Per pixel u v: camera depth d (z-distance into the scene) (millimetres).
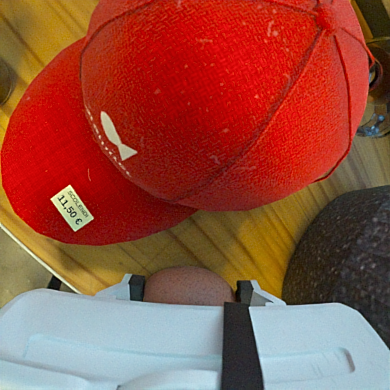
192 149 91
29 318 96
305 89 87
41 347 84
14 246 804
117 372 79
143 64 77
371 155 257
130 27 75
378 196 179
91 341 91
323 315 115
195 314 117
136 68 79
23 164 129
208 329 106
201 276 166
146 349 91
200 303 151
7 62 129
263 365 87
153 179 116
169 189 119
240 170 97
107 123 102
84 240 154
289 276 231
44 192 135
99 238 158
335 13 75
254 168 97
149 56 76
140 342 94
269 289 239
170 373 66
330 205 233
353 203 201
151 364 85
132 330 101
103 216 153
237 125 85
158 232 189
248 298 160
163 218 174
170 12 70
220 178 101
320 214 233
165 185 117
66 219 142
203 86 78
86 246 172
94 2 139
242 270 222
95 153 140
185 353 90
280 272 239
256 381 62
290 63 81
